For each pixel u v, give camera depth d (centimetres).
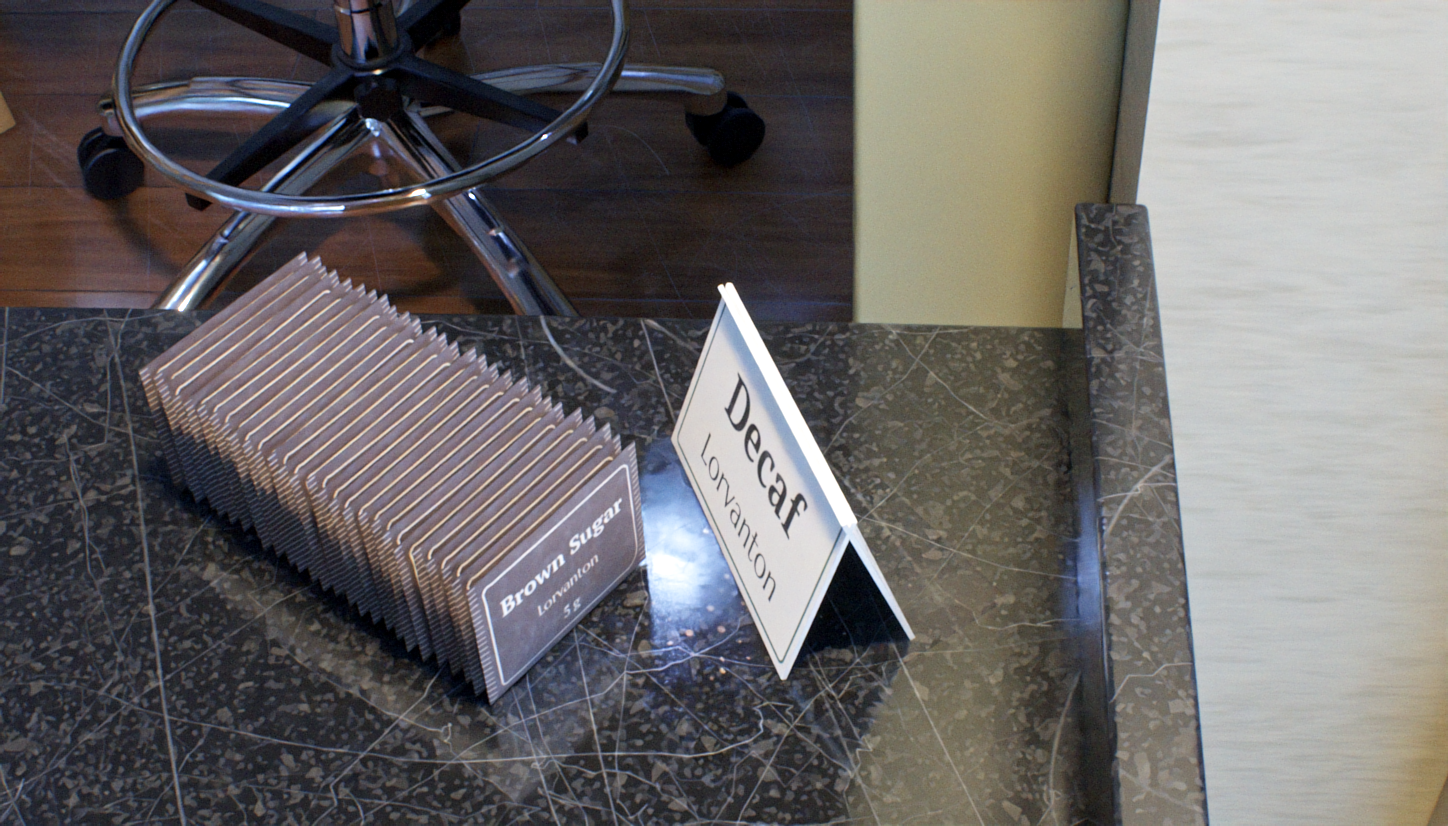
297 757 47.3
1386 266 70.1
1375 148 66.4
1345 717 89.4
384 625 50.1
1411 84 64.4
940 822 45.6
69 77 217.4
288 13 185.5
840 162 201.6
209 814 46.3
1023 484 52.6
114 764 47.3
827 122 206.1
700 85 193.4
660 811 46.0
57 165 206.4
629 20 180.4
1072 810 45.6
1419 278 70.4
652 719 47.8
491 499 47.5
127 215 200.1
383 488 47.8
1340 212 68.5
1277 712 89.4
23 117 212.6
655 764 46.9
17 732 48.0
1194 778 40.8
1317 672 87.2
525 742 47.5
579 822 45.9
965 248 80.2
